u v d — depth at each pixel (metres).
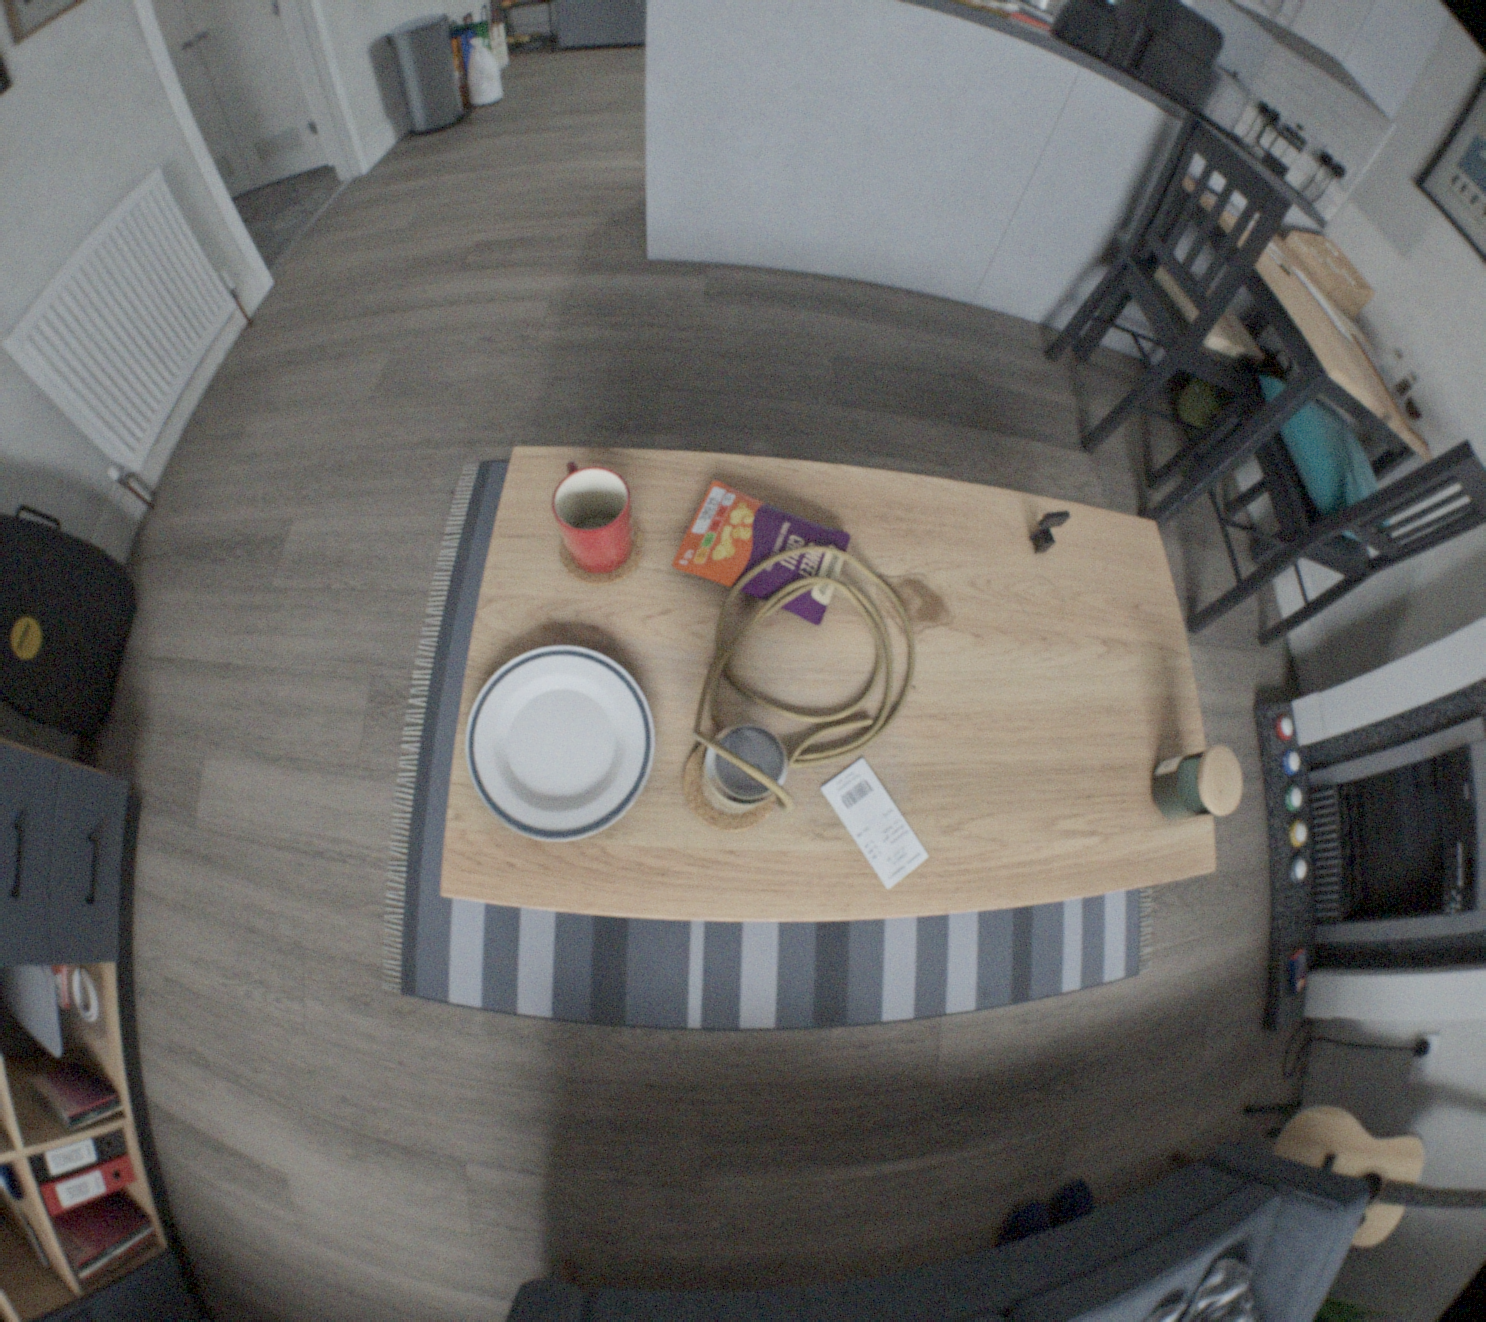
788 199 1.248
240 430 1.187
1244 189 0.565
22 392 0.546
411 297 1.369
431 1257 0.629
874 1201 0.748
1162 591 0.706
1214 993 0.889
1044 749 0.613
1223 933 0.938
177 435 1.162
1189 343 0.909
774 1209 0.739
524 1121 0.770
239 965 0.788
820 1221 0.731
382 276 1.408
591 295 1.386
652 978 0.874
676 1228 0.715
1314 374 0.634
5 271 0.344
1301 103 0.544
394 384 1.248
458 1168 0.719
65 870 0.558
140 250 0.727
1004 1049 0.859
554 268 1.425
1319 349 0.583
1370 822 0.825
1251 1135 0.737
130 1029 0.653
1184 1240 0.403
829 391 1.314
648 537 0.662
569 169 1.663
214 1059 0.703
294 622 1.028
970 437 1.309
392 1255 0.614
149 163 0.636
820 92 0.933
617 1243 0.694
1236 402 0.955
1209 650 1.178
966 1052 0.857
